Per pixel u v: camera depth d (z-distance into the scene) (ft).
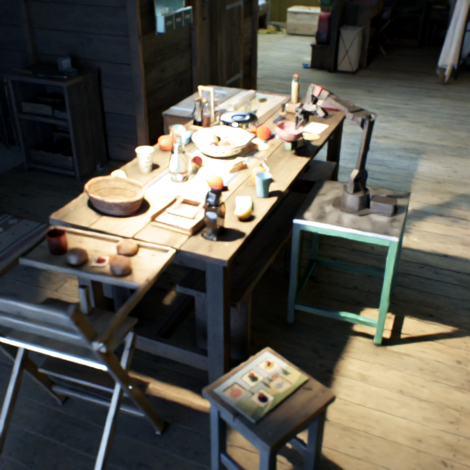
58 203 13.459
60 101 14.378
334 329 9.496
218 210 6.921
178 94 16.166
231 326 8.590
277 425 5.891
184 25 15.692
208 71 17.277
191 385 8.407
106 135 15.397
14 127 16.642
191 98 15.319
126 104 14.660
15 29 15.011
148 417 7.135
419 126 17.984
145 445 7.486
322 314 9.243
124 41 13.841
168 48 15.152
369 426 7.747
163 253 6.885
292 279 9.134
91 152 14.769
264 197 8.074
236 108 11.461
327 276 10.835
